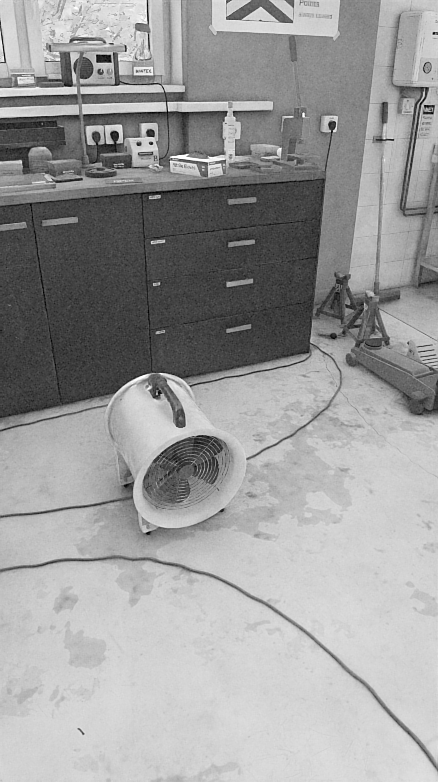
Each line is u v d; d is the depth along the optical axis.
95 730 1.269
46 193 2.032
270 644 1.477
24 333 2.264
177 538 1.813
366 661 1.432
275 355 2.894
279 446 2.257
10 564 1.705
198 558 1.740
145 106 2.574
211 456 1.777
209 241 2.428
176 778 1.180
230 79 2.677
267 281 2.656
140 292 2.402
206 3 2.465
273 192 2.448
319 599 1.606
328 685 1.374
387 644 1.475
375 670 1.409
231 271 2.546
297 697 1.347
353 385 2.690
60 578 1.662
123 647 1.464
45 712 1.303
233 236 2.466
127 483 2.011
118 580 1.660
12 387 2.352
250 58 2.668
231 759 1.217
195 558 1.740
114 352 2.484
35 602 1.584
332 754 1.226
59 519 1.881
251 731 1.273
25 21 2.382
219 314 2.628
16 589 1.622
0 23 2.357
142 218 2.271
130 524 1.866
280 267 2.650
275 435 2.323
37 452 2.204
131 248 2.291
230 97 2.719
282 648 1.466
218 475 1.818
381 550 1.772
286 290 2.729
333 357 2.945
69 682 1.373
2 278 2.123
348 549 1.776
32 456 2.181
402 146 3.359
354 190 3.290
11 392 2.360
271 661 1.433
